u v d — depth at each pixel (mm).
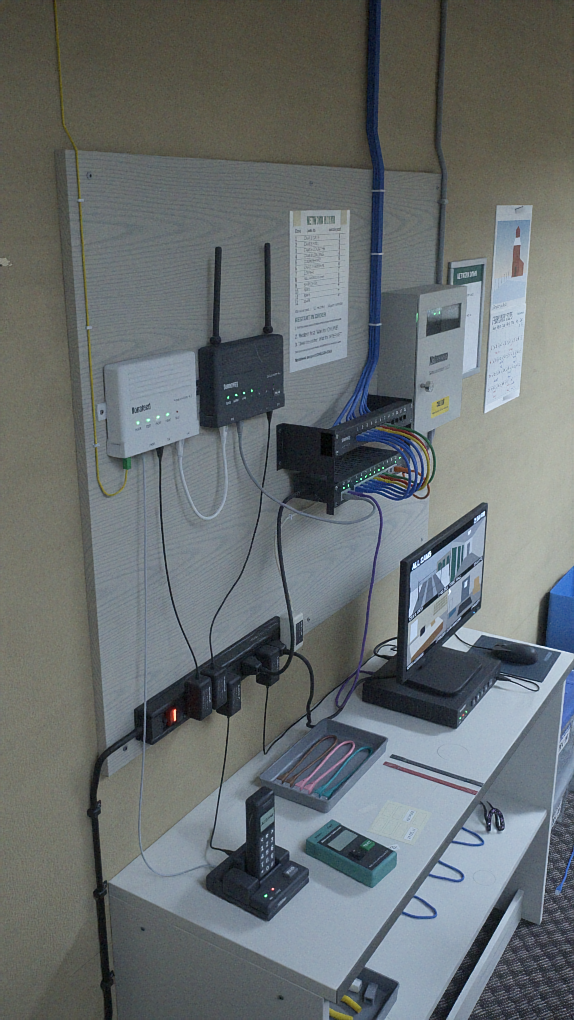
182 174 1362
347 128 1775
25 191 1147
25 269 1166
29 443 1218
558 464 3443
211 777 1734
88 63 1200
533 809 2411
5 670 1247
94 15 1195
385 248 1946
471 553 2105
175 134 1363
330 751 1867
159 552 1460
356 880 1515
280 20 1537
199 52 1379
